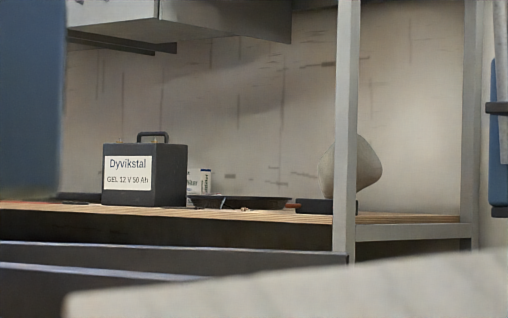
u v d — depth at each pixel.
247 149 3.661
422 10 3.236
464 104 3.052
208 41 3.794
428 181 3.201
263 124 3.619
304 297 0.287
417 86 3.237
